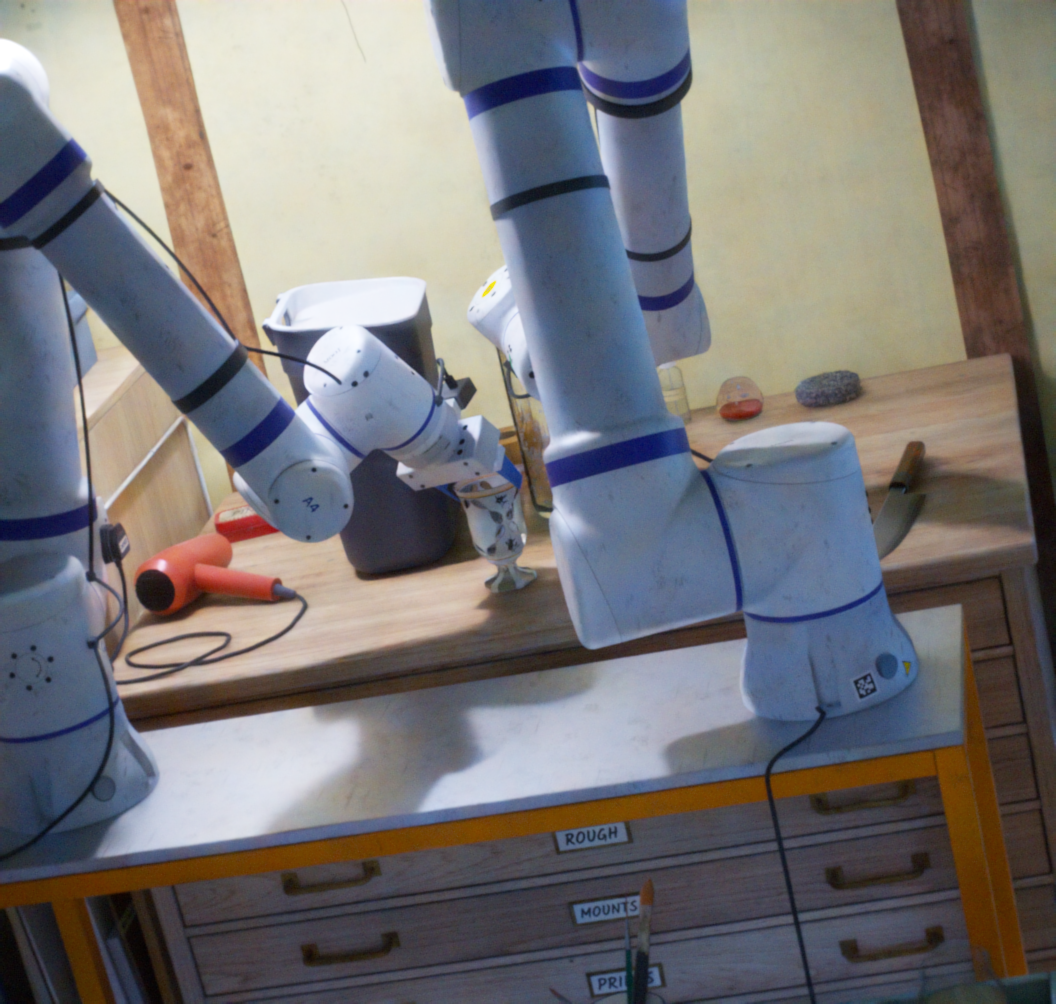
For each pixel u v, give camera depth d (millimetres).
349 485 3190
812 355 4098
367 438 3335
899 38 3935
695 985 3527
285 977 3602
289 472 3173
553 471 2985
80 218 3078
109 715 3203
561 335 2963
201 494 4262
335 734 3282
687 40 3084
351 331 3311
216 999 3626
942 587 3319
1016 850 3412
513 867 3508
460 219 4103
